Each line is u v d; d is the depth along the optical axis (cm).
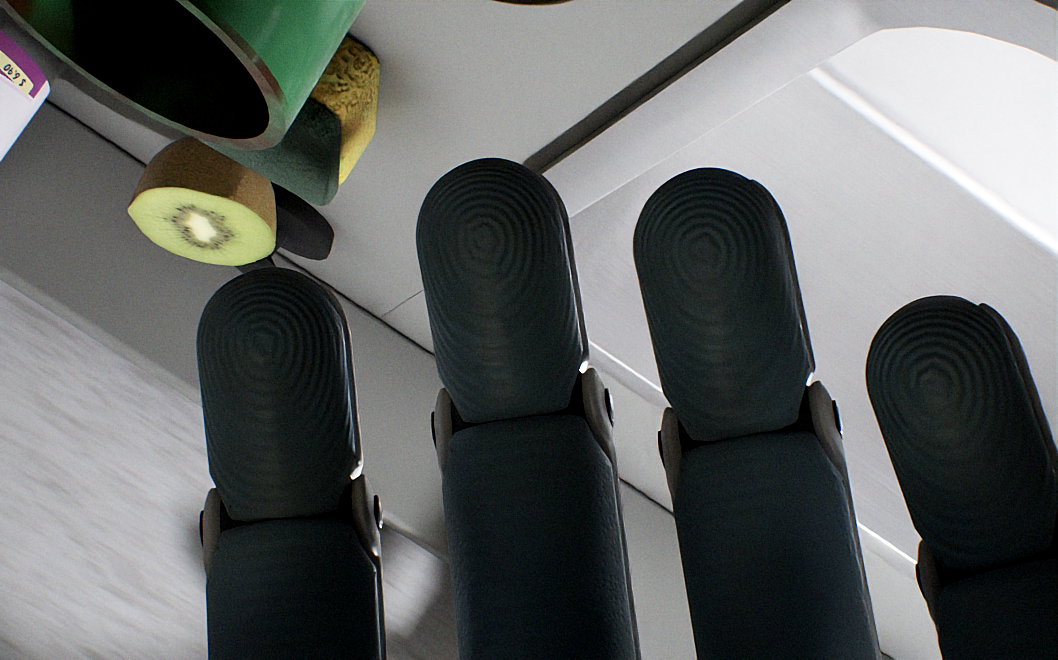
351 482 18.4
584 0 51.5
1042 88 69.3
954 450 15.3
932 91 73.0
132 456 83.0
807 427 17.2
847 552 17.0
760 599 16.7
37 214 80.3
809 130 75.8
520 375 17.9
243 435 17.8
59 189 80.8
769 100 75.4
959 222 77.2
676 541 87.0
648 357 73.2
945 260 76.9
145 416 83.5
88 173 81.2
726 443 17.1
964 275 77.1
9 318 82.3
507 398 17.9
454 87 60.3
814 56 47.3
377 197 71.9
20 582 80.8
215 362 17.8
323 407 17.8
